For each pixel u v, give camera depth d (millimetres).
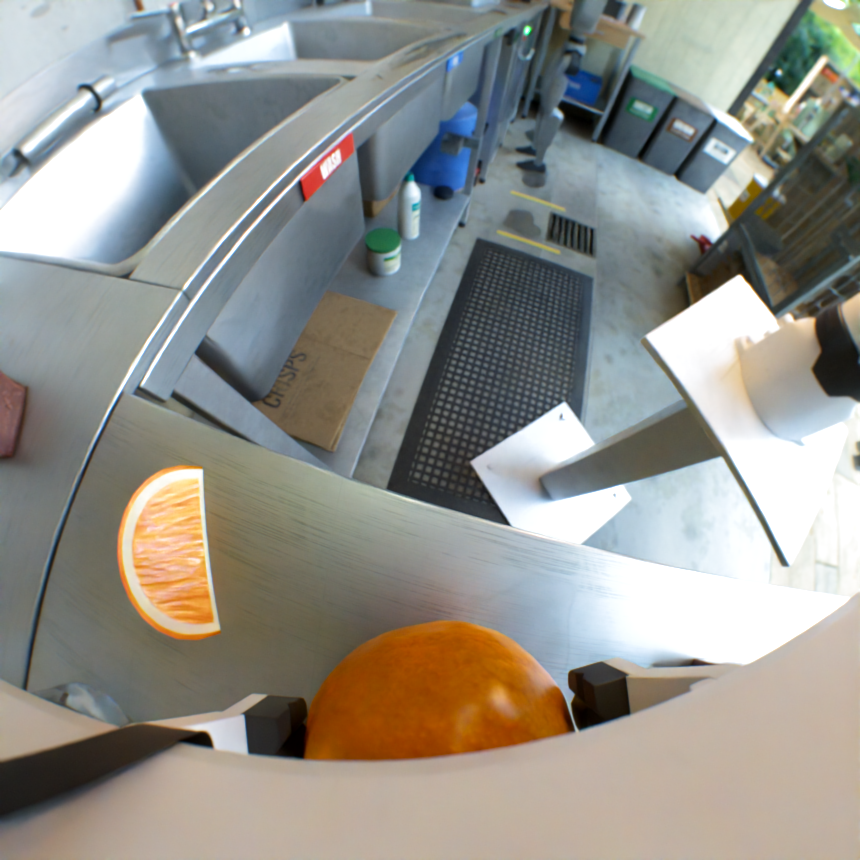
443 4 595
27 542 99
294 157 208
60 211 258
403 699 52
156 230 438
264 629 111
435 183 1325
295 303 389
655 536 1058
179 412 801
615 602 129
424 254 1105
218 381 241
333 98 254
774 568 1066
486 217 1492
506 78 1040
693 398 313
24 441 115
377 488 135
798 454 313
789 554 267
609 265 1490
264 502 127
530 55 1051
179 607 98
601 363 1270
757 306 397
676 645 124
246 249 198
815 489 300
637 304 1422
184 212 181
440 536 132
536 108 2160
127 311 148
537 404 1165
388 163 483
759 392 314
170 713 91
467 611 123
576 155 1897
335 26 439
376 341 946
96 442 125
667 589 133
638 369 1288
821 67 1986
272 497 128
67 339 138
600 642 123
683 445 478
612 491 1078
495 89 1148
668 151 1866
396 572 125
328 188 351
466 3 594
